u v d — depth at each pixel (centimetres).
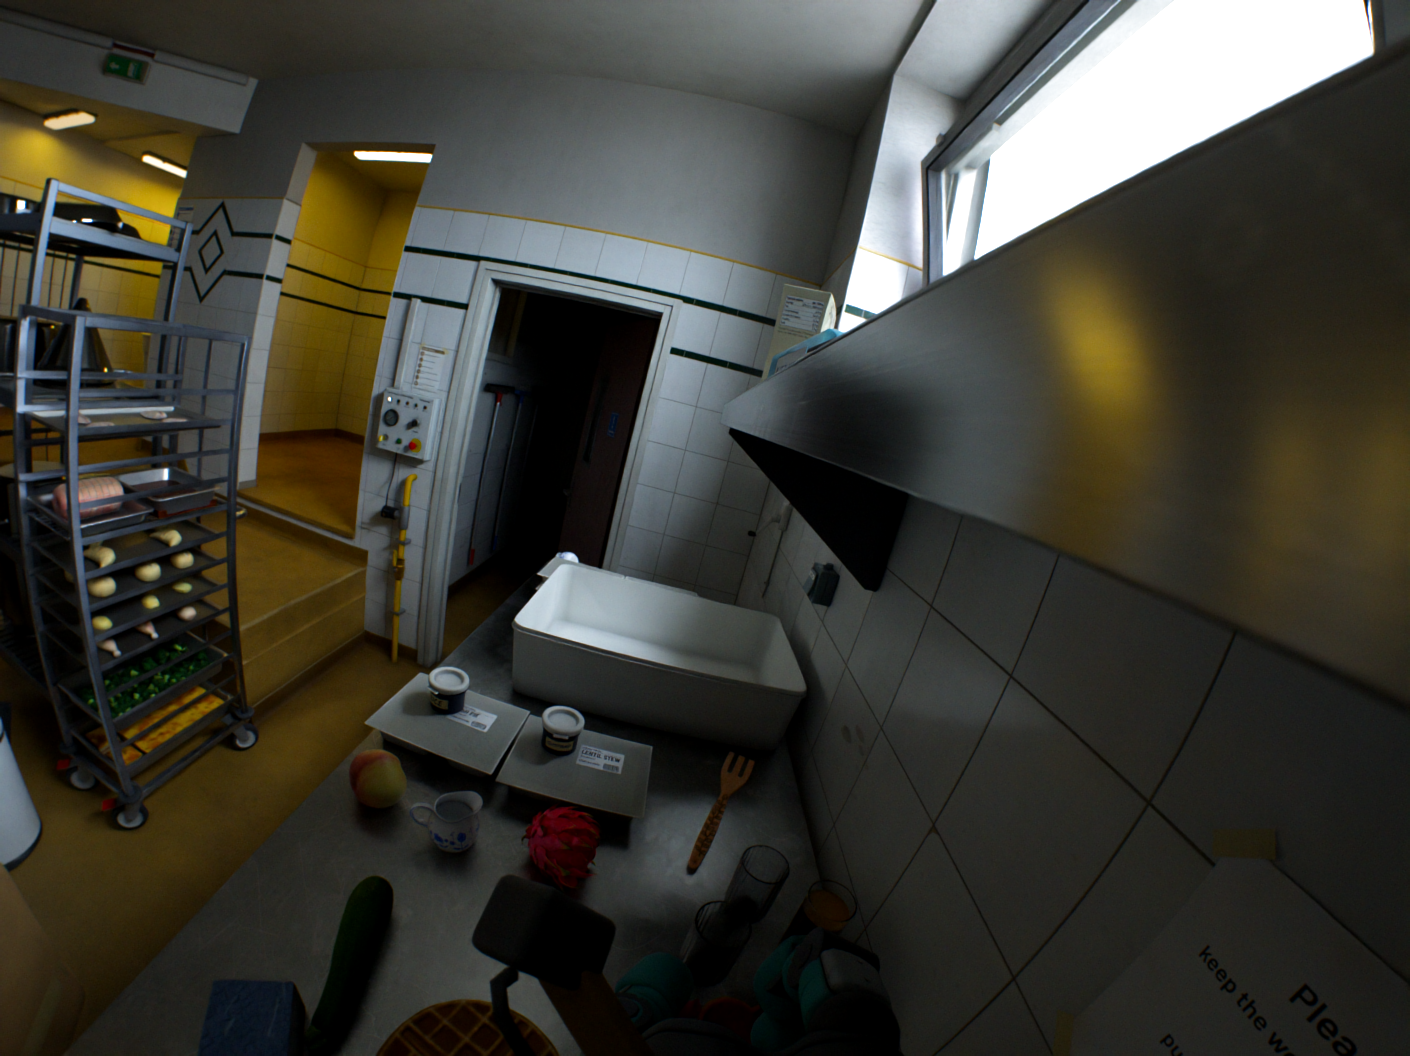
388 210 389.0
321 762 153.7
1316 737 13.8
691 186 200.5
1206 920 15.3
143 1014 17.8
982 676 47.3
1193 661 23.5
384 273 399.2
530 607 99.7
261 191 197.9
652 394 215.2
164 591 111.2
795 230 203.2
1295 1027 8.3
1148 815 22.7
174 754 119.8
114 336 254.0
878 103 161.0
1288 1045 8.1
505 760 72.4
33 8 80.5
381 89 189.4
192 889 82.8
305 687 188.2
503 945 6.9
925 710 56.1
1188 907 16.8
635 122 195.0
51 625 78.9
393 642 232.6
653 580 230.6
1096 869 24.8
